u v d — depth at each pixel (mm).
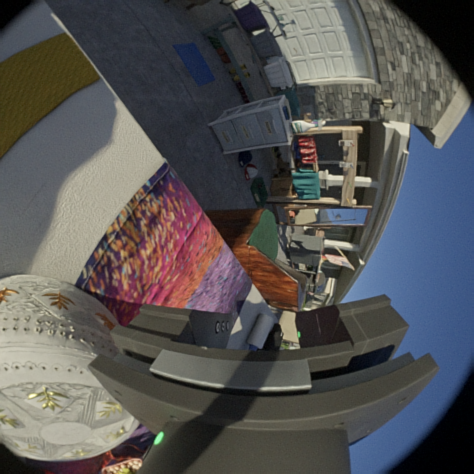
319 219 2041
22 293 56
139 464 79
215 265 265
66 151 92
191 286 226
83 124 97
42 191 82
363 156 4058
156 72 781
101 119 108
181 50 865
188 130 1112
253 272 867
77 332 66
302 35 1542
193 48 942
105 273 133
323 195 6500
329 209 1831
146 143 151
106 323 101
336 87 2063
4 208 58
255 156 2059
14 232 66
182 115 1042
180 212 195
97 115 104
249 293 402
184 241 207
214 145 1371
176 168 1081
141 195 154
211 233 244
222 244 272
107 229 132
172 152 1034
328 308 54
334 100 2339
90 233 120
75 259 110
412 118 1285
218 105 1347
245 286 360
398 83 986
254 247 855
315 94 2469
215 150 1389
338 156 4709
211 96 1252
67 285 100
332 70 1918
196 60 1016
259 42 915
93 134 107
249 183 1964
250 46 969
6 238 61
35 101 53
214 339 86
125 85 658
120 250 144
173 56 834
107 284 134
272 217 1153
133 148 141
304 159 1482
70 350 53
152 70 753
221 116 1337
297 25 1367
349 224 1851
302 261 3803
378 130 2562
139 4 391
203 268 244
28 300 56
